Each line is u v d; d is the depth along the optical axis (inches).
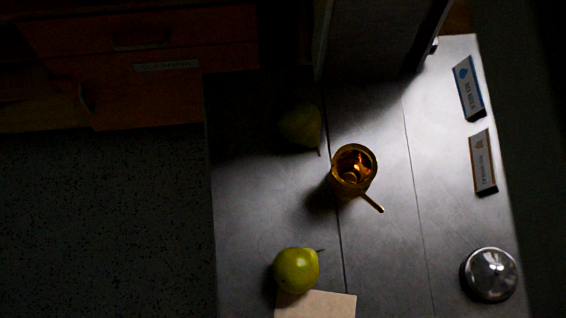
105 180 80.91
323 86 45.73
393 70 44.44
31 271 77.79
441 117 45.20
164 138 82.47
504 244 42.84
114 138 82.40
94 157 81.70
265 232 42.89
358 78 45.13
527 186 11.17
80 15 55.03
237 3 55.48
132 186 80.74
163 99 72.42
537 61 10.35
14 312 76.48
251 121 44.97
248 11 56.61
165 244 78.83
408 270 42.31
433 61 46.34
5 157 81.58
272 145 44.52
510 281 40.54
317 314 41.41
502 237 42.96
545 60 10.22
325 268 42.29
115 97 70.70
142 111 75.02
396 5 36.32
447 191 43.77
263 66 85.28
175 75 67.04
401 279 42.15
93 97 70.15
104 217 79.65
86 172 81.16
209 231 79.31
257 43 62.29
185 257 78.43
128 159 81.67
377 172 44.08
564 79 10.12
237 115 45.08
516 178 11.61
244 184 43.76
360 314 41.53
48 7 53.97
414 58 45.87
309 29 47.57
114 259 78.28
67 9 54.02
